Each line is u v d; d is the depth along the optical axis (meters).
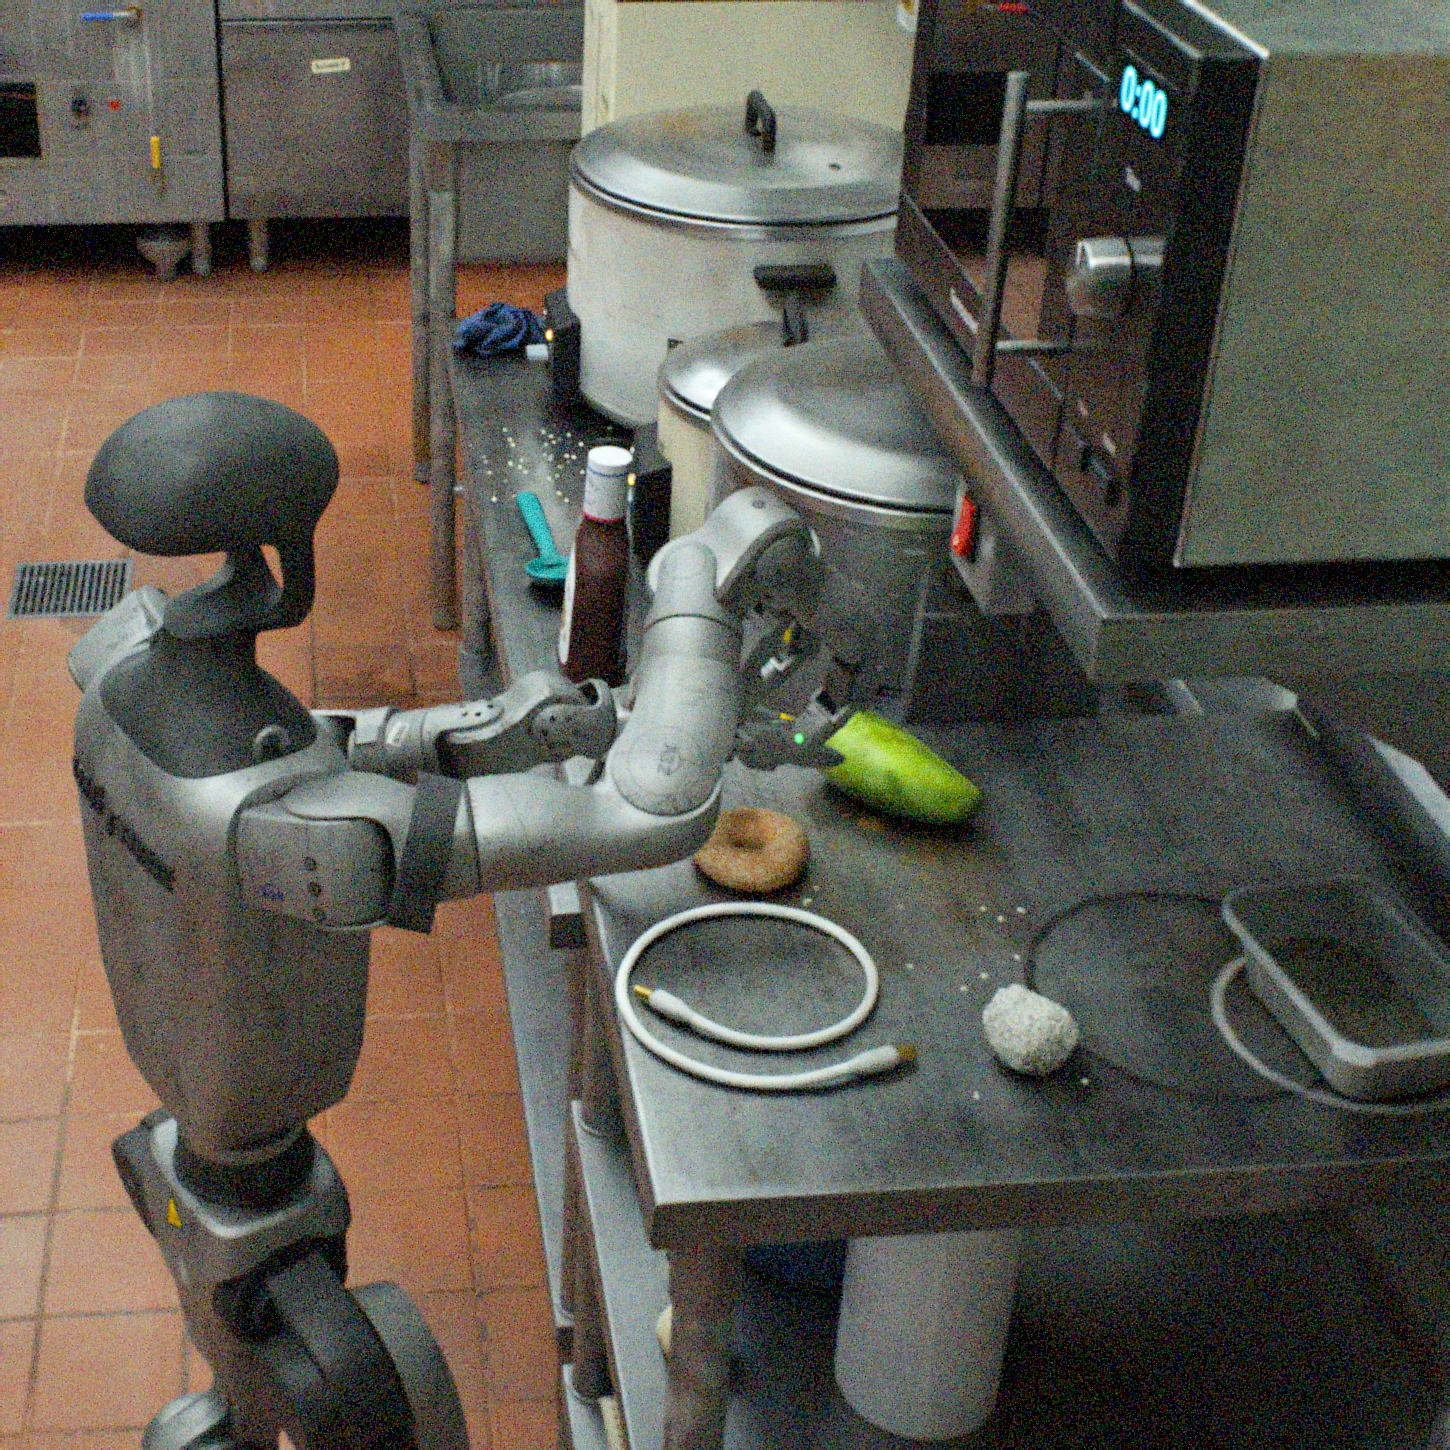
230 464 1.243
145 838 1.323
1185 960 1.555
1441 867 1.619
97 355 4.732
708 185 2.560
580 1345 2.040
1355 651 1.201
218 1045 1.352
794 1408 1.660
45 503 4.117
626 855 1.267
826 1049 1.466
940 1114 1.413
